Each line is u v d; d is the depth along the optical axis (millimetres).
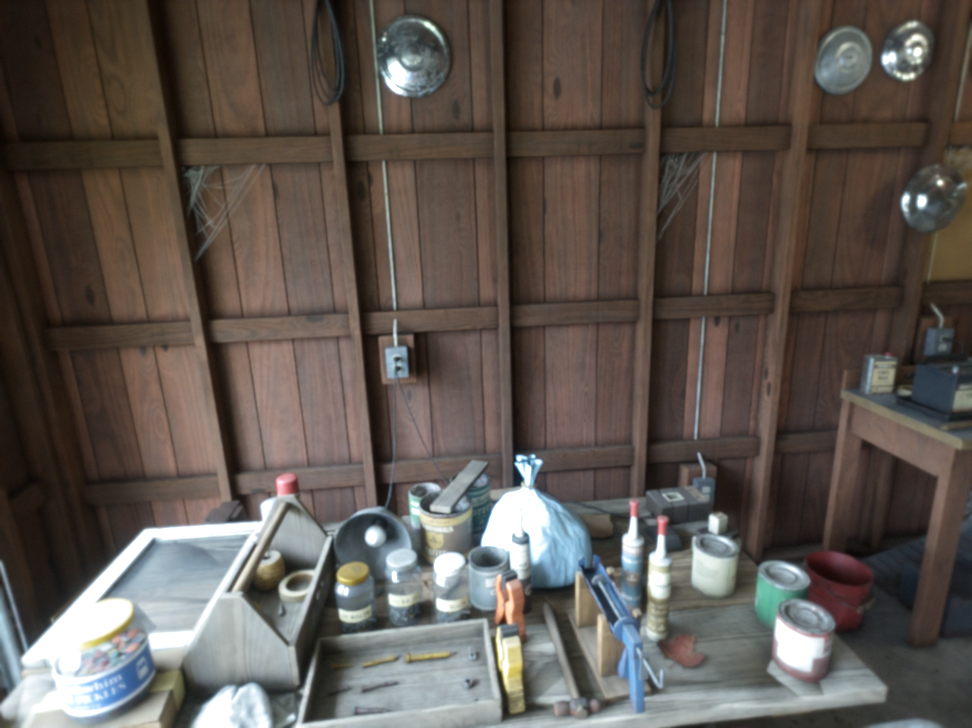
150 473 2403
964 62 2286
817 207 2390
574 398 2506
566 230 2311
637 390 2467
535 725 1116
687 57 2186
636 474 2543
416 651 1305
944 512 2040
